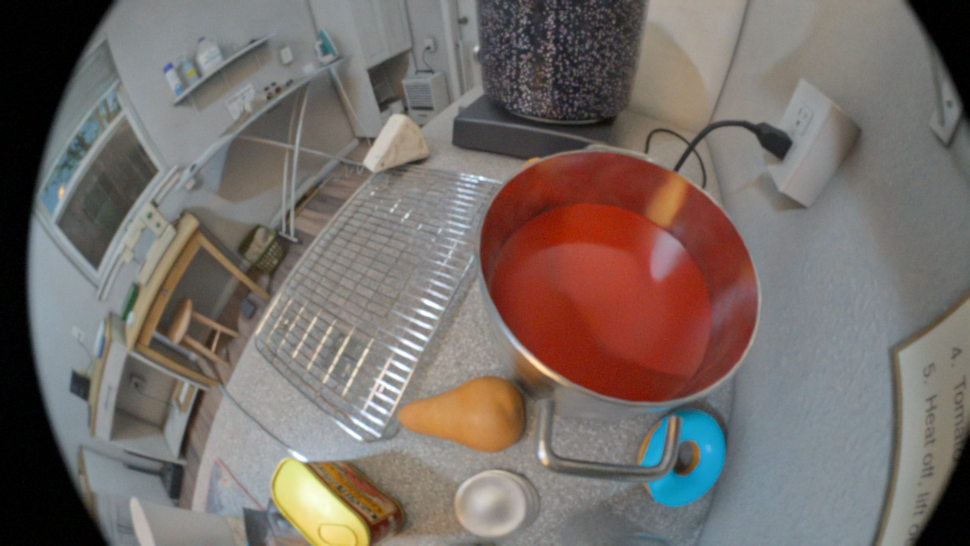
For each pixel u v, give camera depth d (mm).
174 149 664
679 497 169
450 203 402
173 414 748
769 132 164
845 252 118
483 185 421
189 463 684
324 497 138
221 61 641
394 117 407
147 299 522
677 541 161
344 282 335
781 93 206
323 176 1977
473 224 378
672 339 200
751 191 306
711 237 208
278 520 150
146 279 558
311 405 248
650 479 110
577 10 222
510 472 219
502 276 237
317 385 261
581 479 213
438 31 1624
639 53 301
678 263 239
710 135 498
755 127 175
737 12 257
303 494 136
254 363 269
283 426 230
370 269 344
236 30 645
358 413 248
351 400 255
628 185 249
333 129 1880
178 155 709
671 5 325
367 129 2028
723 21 294
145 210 498
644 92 531
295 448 218
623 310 216
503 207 216
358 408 235
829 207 141
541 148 411
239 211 1317
